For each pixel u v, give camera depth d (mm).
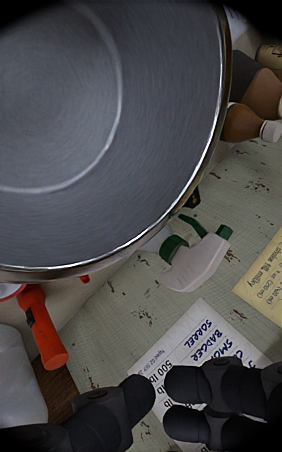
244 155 520
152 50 229
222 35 161
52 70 247
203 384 71
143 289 459
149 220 238
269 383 50
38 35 216
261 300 346
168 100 250
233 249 415
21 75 230
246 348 320
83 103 290
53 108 271
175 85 233
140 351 394
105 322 458
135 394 75
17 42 208
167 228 288
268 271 364
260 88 363
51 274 182
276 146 489
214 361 77
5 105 237
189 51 195
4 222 210
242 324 342
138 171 288
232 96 407
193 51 192
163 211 237
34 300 353
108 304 478
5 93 230
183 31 183
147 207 251
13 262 162
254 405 53
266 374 54
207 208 491
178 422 76
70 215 270
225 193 490
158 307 424
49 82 252
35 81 242
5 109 239
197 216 492
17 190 295
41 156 294
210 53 180
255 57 435
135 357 392
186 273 247
